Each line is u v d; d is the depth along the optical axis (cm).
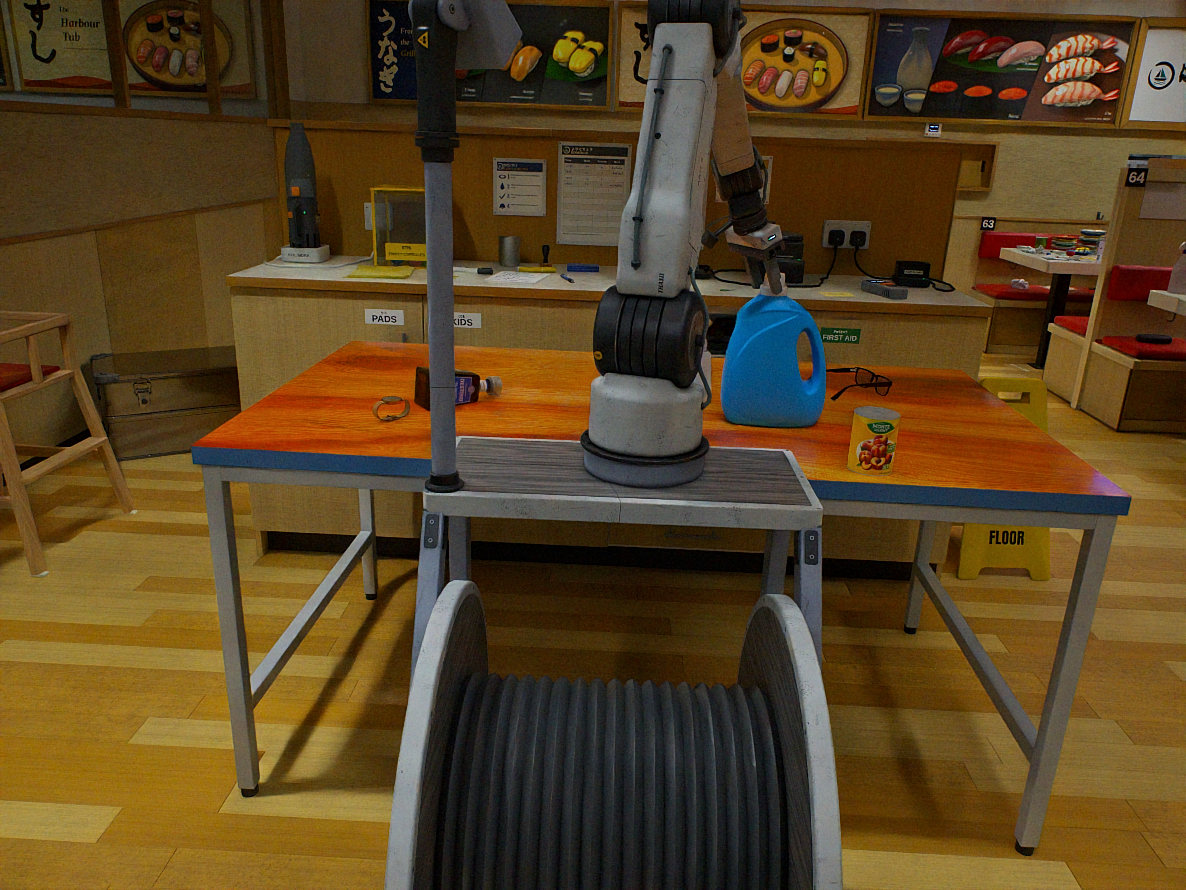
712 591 271.1
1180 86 590.8
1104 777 195.6
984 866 170.0
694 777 98.8
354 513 274.8
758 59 596.3
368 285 250.4
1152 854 174.4
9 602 251.0
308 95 616.6
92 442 293.2
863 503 152.2
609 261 308.2
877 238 293.1
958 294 264.1
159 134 429.1
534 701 107.2
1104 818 183.4
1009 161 611.3
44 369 282.1
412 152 290.6
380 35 601.3
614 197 291.9
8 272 325.8
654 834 96.1
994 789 190.7
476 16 101.2
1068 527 151.1
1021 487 150.1
